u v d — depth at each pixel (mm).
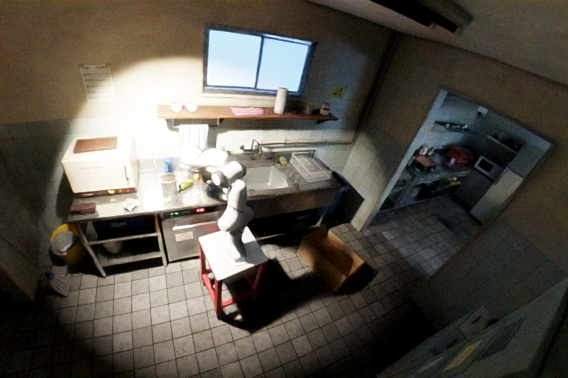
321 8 1756
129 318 1731
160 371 1489
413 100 2168
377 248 2909
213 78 1890
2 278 1320
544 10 403
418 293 2302
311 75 2132
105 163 1496
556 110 1158
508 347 491
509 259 1509
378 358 1828
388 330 2049
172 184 1918
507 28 639
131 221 1801
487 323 1398
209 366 1591
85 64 1380
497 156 3900
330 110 2491
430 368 885
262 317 1977
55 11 1109
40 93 1349
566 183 1154
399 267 2712
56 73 1327
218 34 1684
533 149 2989
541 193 1298
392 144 2463
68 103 1478
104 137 1644
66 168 1395
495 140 3708
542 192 1292
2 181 1416
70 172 1424
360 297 2301
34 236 1788
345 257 2693
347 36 2002
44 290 1696
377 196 2740
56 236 1852
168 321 1791
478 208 3824
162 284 2032
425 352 1278
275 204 2178
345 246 2672
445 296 2018
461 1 589
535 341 409
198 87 1812
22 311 1505
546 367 343
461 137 4125
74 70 1370
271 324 1941
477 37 1005
